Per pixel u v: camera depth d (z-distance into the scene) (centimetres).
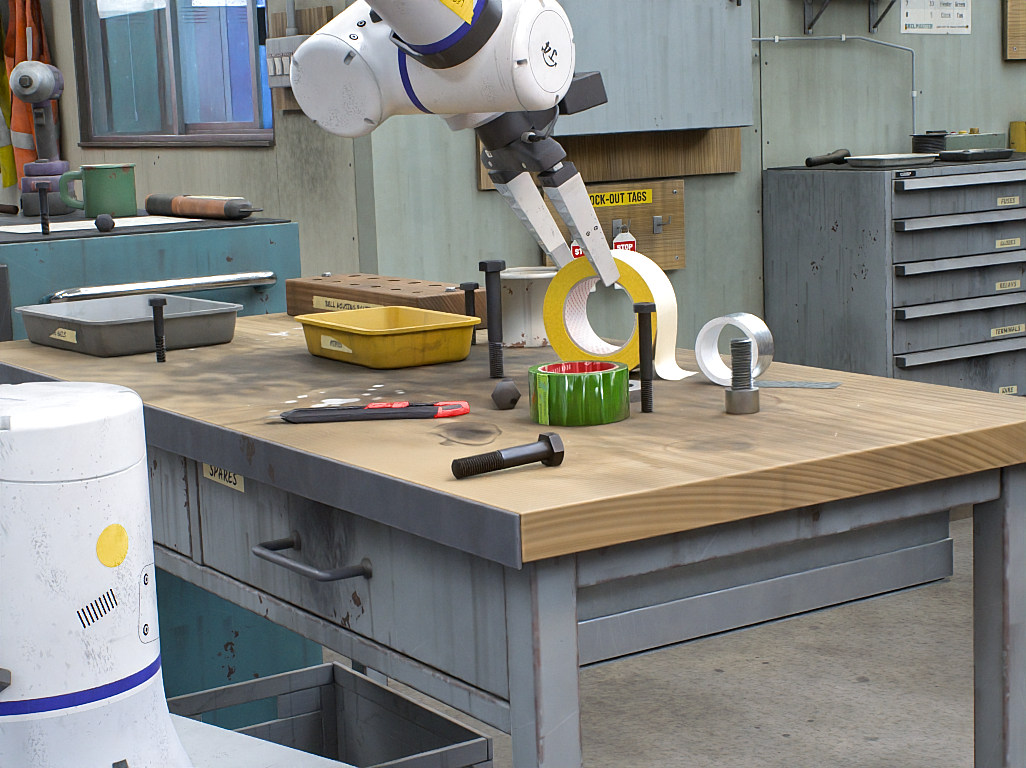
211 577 183.4
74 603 109.1
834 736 330.8
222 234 267.1
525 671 135.5
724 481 137.6
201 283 258.6
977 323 485.4
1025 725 164.3
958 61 537.4
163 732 115.8
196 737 136.4
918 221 468.1
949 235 476.3
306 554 164.8
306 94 168.2
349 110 166.8
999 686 163.0
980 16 540.3
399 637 152.0
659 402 171.3
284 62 451.4
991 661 163.5
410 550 148.7
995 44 544.9
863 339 474.8
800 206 488.8
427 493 137.4
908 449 147.8
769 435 152.8
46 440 107.1
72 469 108.2
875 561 159.2
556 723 135.8
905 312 468.3
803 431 154.0
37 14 602.2
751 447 147.9
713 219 493.7
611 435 155.6
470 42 156.1
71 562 108.7
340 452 152.9
